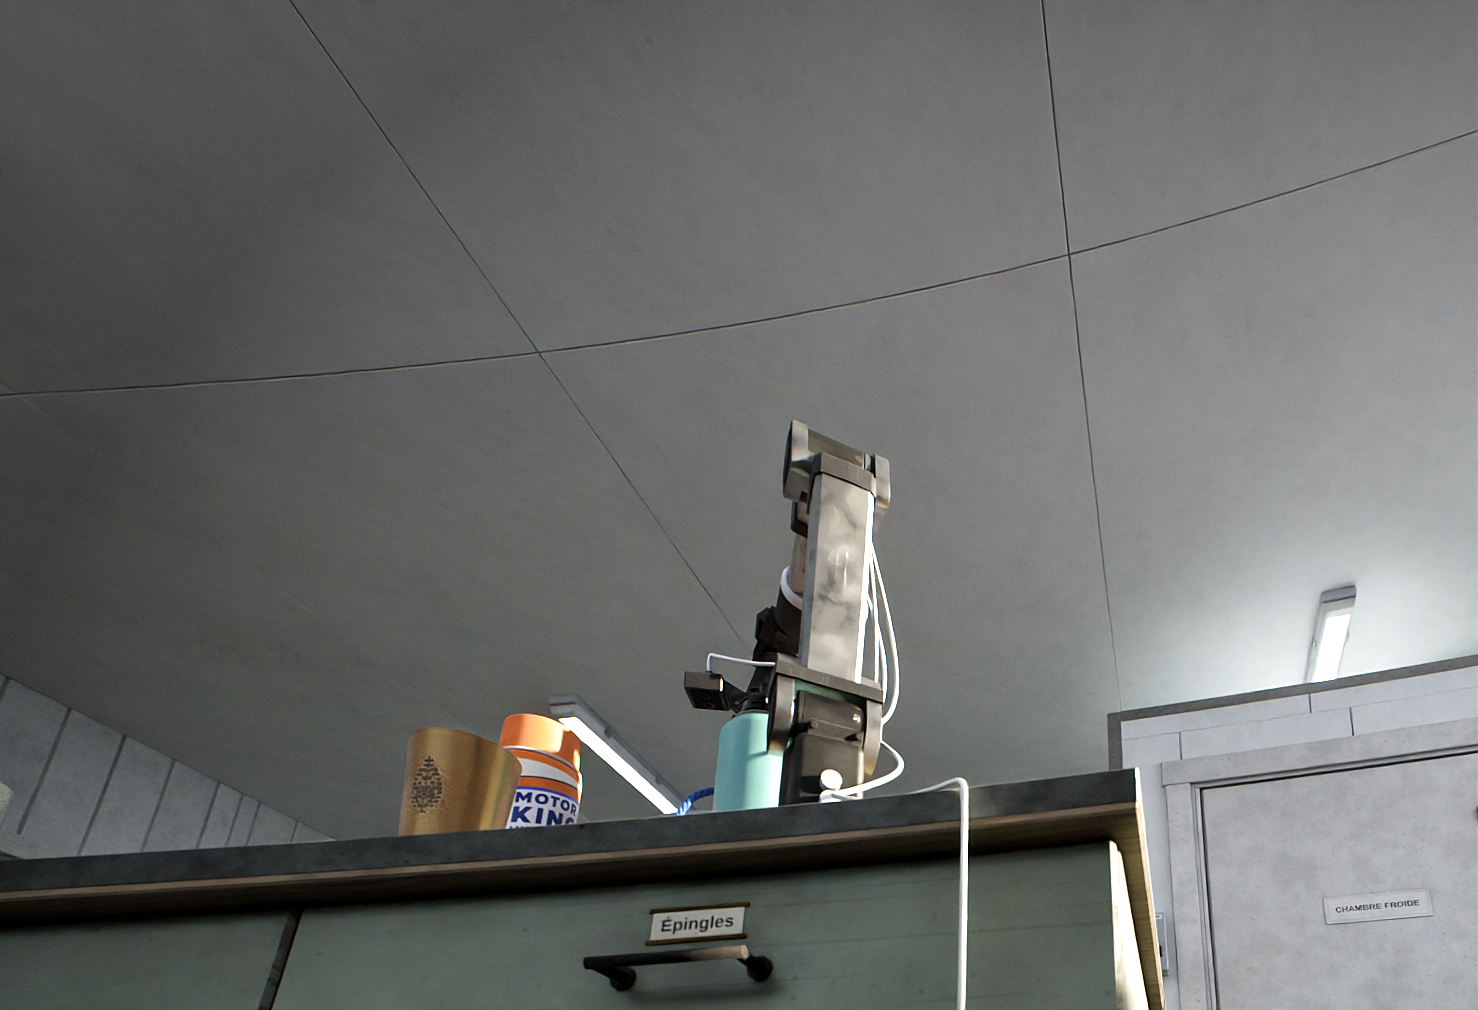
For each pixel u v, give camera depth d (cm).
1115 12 167.5
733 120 179.8
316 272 207.5
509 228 196.9
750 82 175.4
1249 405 225.3
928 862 68.8
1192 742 271.8
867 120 179.0
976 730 337.1
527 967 72.3
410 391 228.0
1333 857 250.9
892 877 69.0
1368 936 241.4
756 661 111.0
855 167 184.8
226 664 318.0
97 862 78.6
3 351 229.6
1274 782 262.1
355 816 403.2
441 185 191.9
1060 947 64.2
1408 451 238.4
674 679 313.7
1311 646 296.8
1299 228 194.4
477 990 72.3
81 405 239.2
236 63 180.1
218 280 211.0
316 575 280.4
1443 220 195.2
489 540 264.6
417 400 229.7
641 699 324.0
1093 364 215.5
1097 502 247.4
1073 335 210.0
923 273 199.5
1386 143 184.0
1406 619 290.7
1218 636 293.8
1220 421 228.4
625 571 271.7
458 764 80.3
